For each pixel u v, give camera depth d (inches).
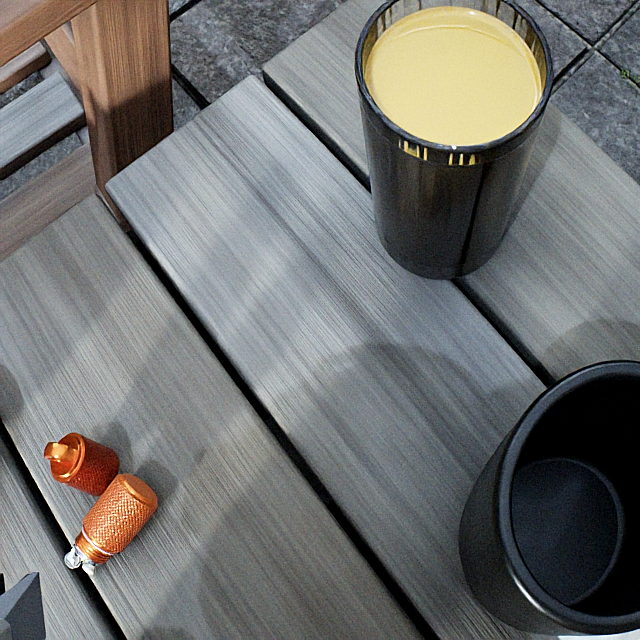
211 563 12.21
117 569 12.58
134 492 12.21
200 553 12.35
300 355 13.62
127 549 12.72
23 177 44.51
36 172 44.41
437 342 12.96
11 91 48.03
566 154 13.85
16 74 26.43
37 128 24.77
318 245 14.56
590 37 38.21
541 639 9.87
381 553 11.49
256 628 11.43
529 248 13.22
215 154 16.21
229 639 11.46
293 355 13.66
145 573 12.42
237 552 12.19
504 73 10.63
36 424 14.38
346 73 16.26
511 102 10.37
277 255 14.71
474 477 11.61
